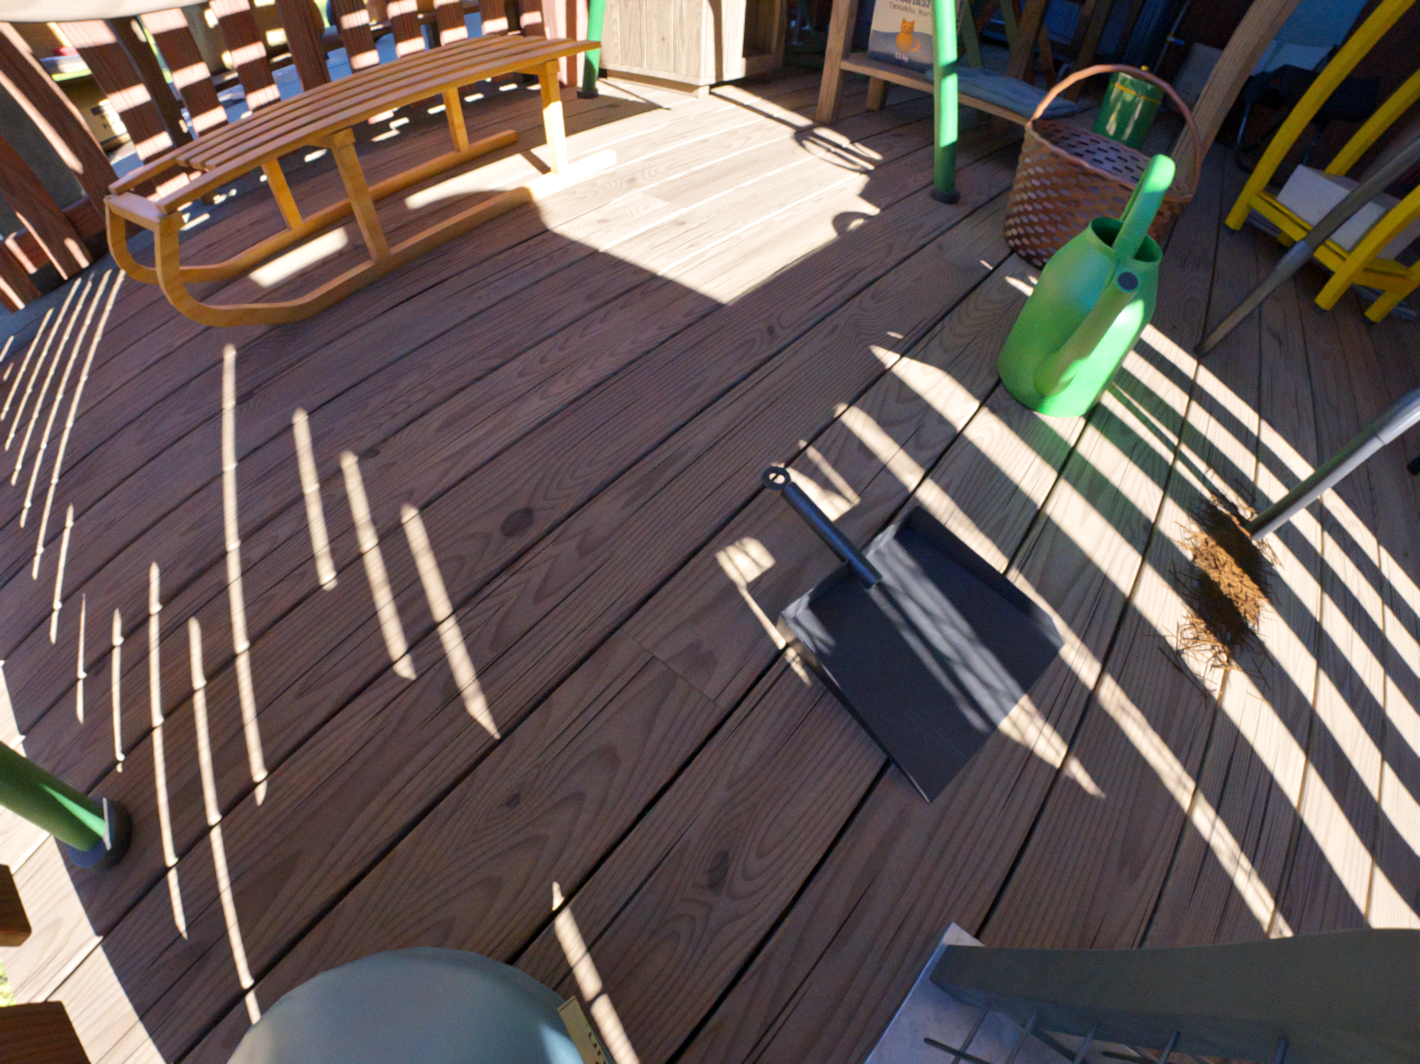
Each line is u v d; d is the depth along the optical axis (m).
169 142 0.793
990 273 0.858
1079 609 0.505
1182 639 0.490
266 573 0.506
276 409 0.630
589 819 0.402
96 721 0.419
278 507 0.549
